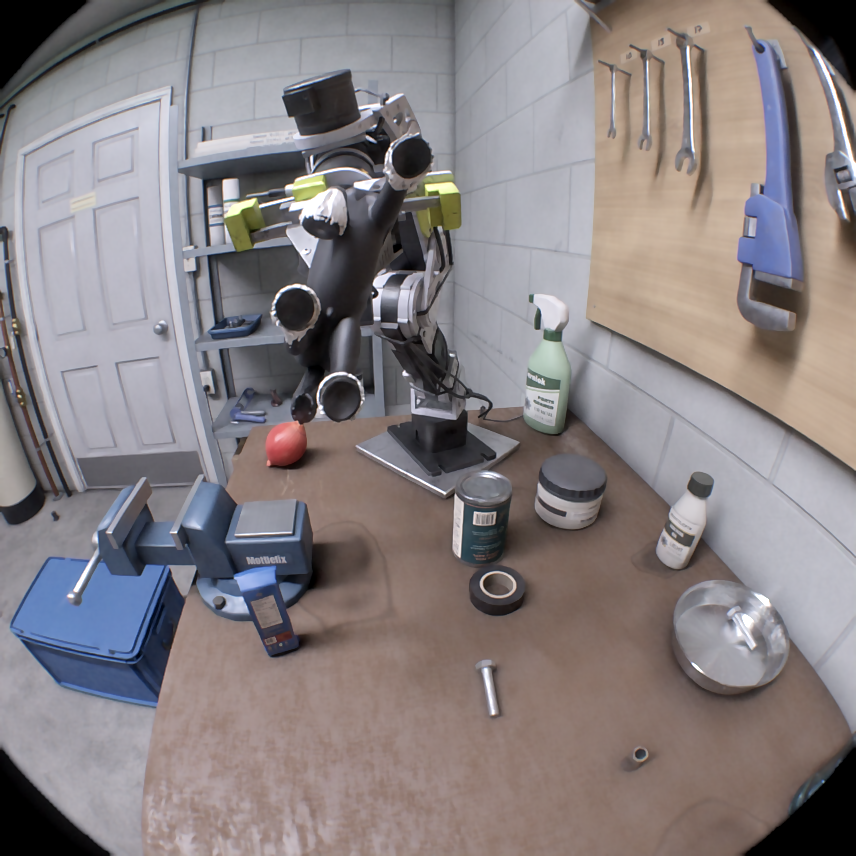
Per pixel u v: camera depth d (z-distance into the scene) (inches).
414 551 20.17
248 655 14.02
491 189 48.93
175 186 44.90
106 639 32.92
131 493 15.99
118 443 75.31
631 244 23.10
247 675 13.15
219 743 10.29
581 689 12.75
